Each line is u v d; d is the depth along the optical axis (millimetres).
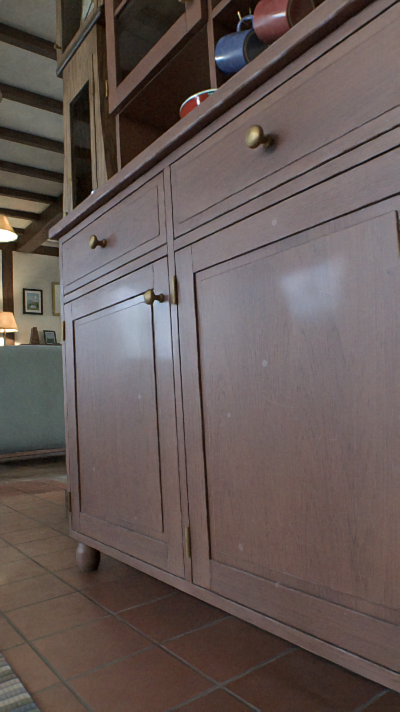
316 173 629
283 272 676
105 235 1098
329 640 609
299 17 922
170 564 891
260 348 711
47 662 796
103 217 1111
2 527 1727
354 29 583
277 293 685
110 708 666
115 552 1059
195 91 1353
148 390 956
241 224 742
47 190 5226
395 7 540
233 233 757
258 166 711
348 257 592
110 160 1632
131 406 1008
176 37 1166
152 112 1442
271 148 690
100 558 1255
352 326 587
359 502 578
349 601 592
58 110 3688
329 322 614
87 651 826
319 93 622
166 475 902
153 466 940
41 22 2906
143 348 971
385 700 648
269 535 695
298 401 654
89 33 1726
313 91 630
